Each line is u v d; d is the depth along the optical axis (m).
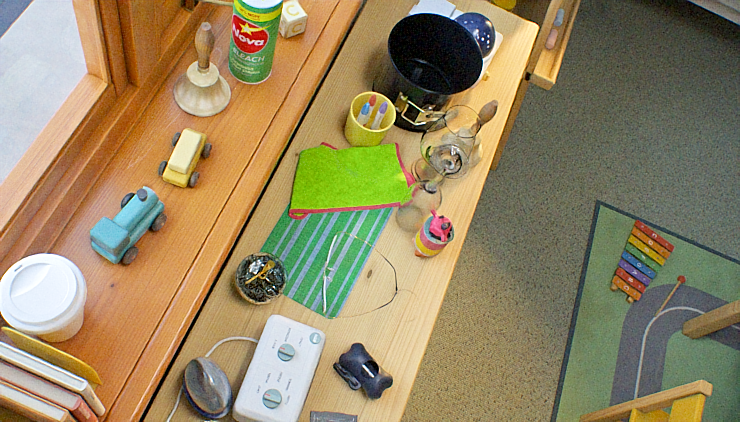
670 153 2.407
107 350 0.862
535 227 2.162
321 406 1.047
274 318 1.006
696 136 2.467
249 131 1.034
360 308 1.125
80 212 0.928
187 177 0.957
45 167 0.843
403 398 1.079
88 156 0.910
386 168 1.237
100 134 0.927
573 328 2.038
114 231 0.863
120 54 0.893
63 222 0.910
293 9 1.096
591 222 2.214
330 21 1.155
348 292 1.130
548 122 2.348
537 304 2.051
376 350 1.102
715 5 2.396
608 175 2.309
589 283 2.114
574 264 2.136
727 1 2.324
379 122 1.228
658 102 2.496
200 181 0.984
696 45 2.663
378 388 1.038
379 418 1.058
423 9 1.365
